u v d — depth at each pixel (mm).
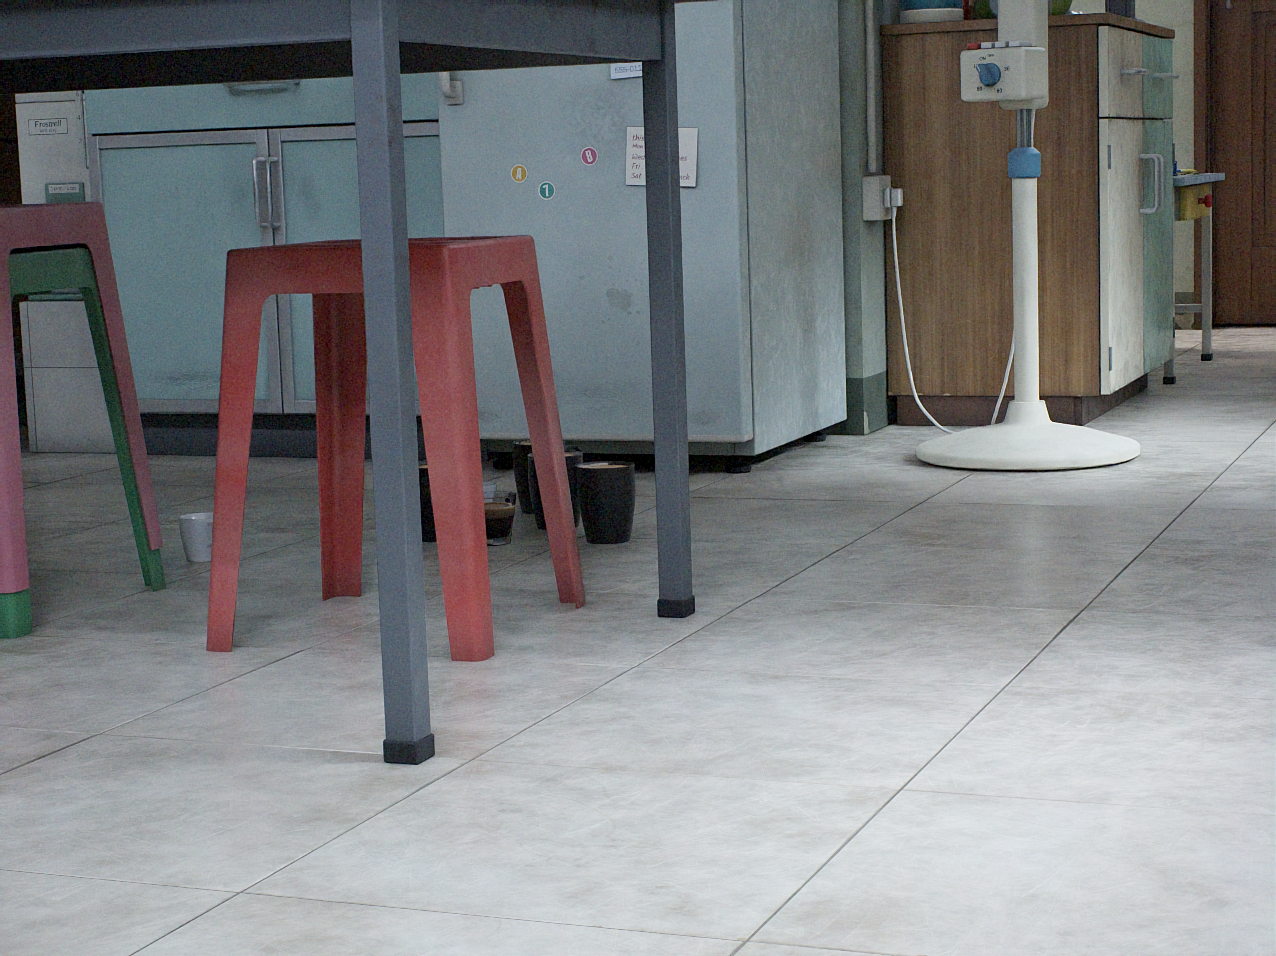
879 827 1855
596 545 3281
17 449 2767
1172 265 5126
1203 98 6660
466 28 2177
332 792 2016
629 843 1835
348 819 1930
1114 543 3152
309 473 4179
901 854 1782
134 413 3003
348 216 4257
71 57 2942
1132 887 1683
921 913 1641
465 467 2526
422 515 3339
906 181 4534
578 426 3981
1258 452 4032
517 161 3955
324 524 2903
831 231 4313
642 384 3927
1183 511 3416
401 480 2064
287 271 2574
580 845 1834
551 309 3969
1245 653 2444
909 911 1646
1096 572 2941
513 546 3296
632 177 3878
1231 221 6771
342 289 2554
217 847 1862
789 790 1973
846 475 3915
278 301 4328
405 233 2058
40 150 4568
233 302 2598
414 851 1833
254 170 4270
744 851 1803
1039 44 3929
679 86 3830
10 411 2758
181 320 4418
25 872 1812
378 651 2603
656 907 1675
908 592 2850
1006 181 4462
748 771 2039
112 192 4435
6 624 2748
